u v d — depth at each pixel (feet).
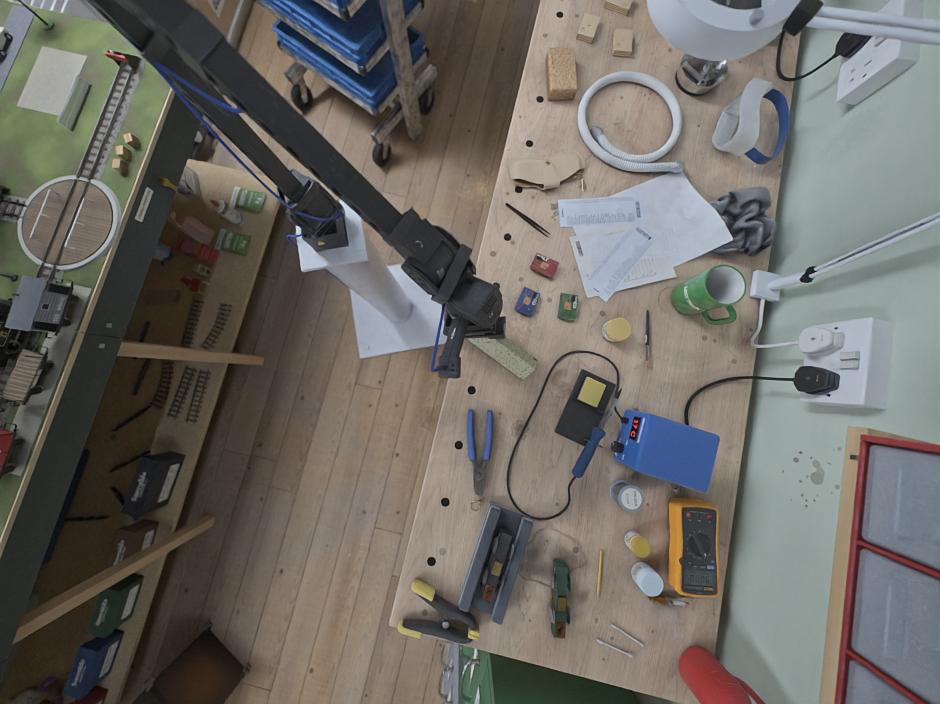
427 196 5.320
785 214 2.227
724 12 1.089
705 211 2.090
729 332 2.076
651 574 1.813
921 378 1.379
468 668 3.128
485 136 5.439
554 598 1.853
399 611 1.894
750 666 1.772
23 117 2.686
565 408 2.006
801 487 1.732
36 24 2.785
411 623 1.841
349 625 4.601
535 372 2.049
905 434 1.387
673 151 2.218
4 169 2.634
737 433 2.005
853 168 1.856
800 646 1.574
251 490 4.802
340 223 2.368
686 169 2.203
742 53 1.156
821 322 1.830
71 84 2.717
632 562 1.922
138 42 1.044
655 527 1.944
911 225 1.393
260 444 4.877
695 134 2.232
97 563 4.145
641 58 2.299
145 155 2.650
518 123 2.244
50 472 2.513
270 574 4.671
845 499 1.191
